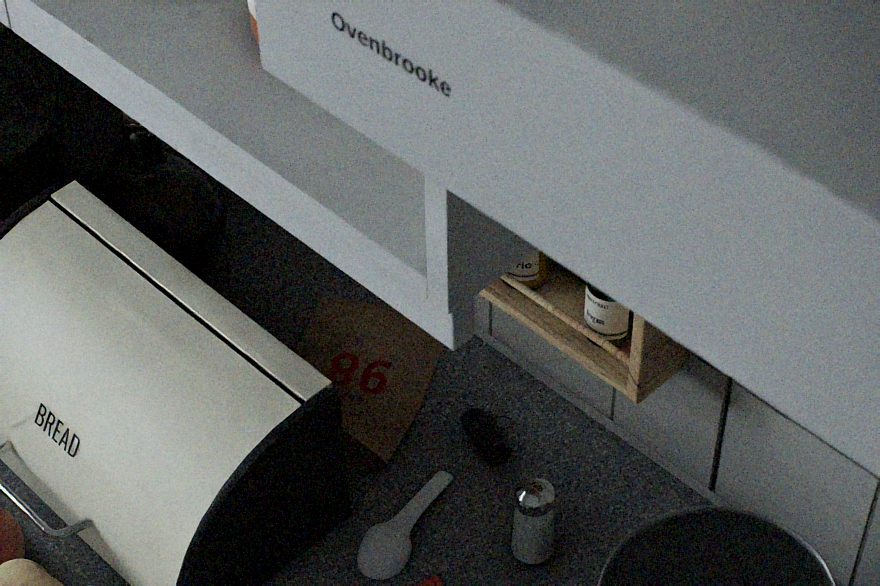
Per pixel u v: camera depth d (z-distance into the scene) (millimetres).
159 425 1392
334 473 1442
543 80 639
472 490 1521
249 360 1474
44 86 1630
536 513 1410
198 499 1358
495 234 1022
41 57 1966
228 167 1148
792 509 1433
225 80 1162
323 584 1452
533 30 627
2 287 1505
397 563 1453
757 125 581
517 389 1602
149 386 1409
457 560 1468
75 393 1439
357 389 1603
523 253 1057
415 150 729
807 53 609
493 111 673
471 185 712
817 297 590
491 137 683
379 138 745
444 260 1001
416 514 1486
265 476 1367
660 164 615
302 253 1731
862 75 600
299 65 761
